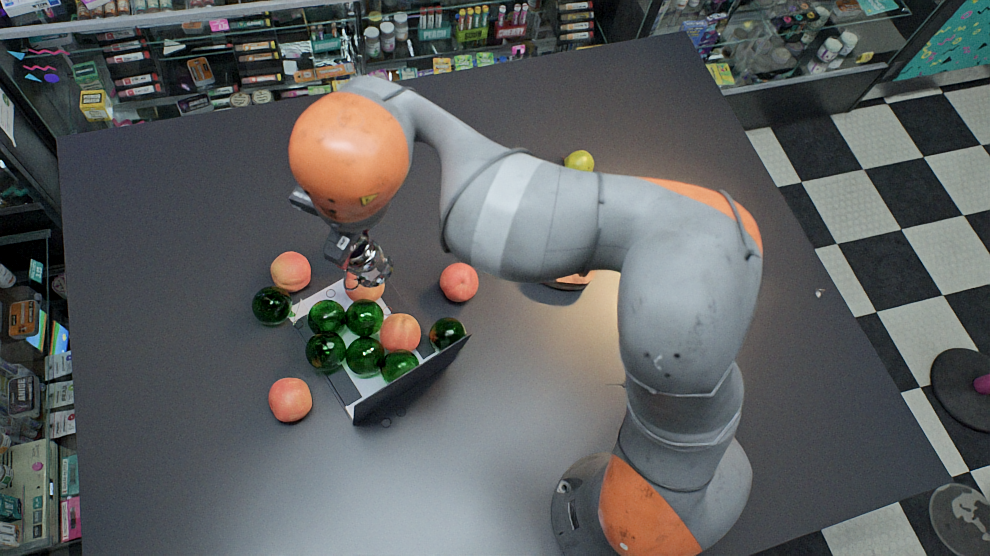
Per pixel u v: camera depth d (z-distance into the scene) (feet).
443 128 2.467
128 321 4.535
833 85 9.033
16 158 5.367
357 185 2.308
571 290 4.971
